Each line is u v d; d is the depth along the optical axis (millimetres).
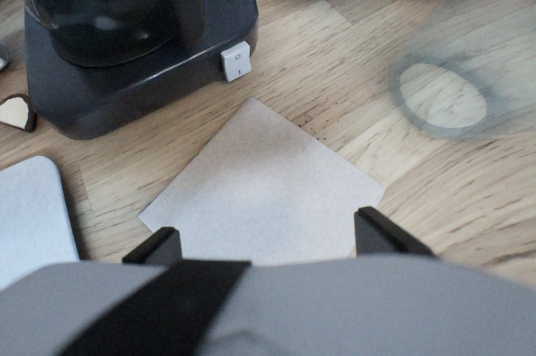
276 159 182
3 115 228
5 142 228
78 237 175
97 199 189
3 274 150
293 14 249
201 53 186
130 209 182
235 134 196
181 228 168
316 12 247
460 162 155
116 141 211
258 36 242
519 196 144
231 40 188
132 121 218
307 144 183
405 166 160
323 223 153
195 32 136
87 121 184
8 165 214
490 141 159
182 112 215
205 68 197
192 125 208
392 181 158
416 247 57
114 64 189
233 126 199
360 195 156
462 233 137
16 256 155
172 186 183
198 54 186
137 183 191
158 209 177
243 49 188
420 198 148
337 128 186
